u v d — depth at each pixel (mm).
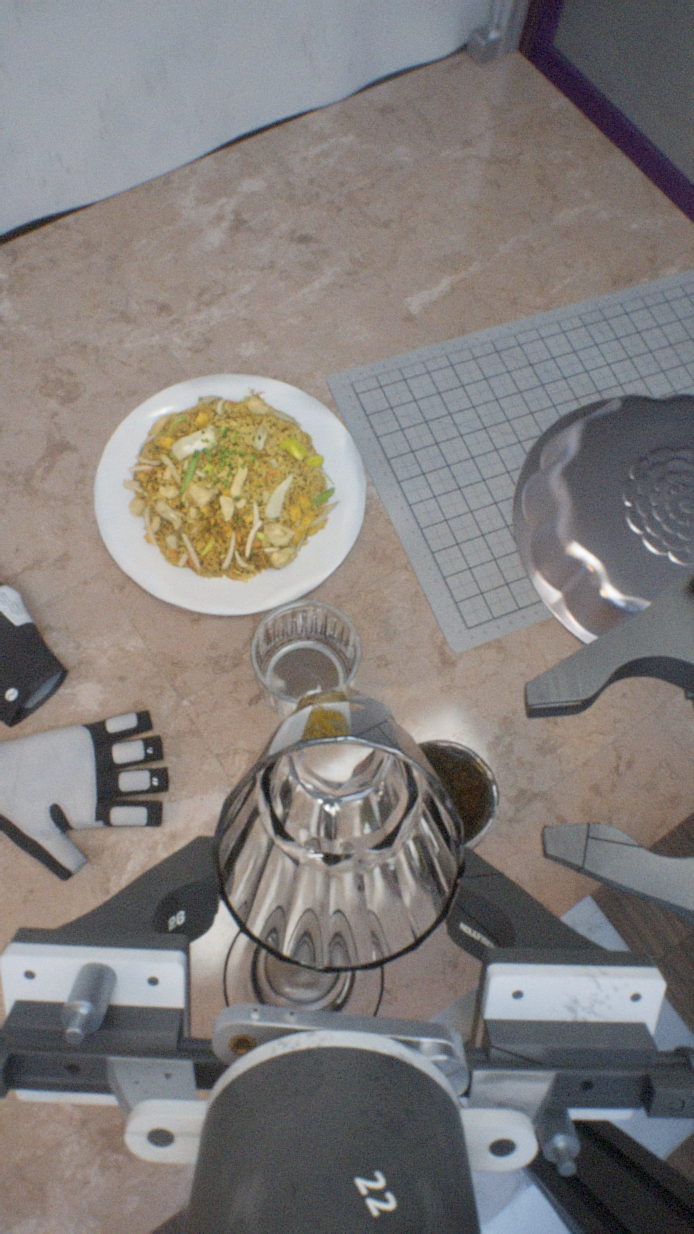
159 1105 157
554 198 831
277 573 661
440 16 842
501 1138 160
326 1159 127
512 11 848
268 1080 145
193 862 234
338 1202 120
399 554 682
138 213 785
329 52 797
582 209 828
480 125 859
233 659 641
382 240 795
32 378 714
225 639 646
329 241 790
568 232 816
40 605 645
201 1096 538
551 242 810
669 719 650
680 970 1327
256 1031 160
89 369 721
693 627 267
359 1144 130
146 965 175
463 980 574
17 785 564
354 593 667
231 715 626
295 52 779
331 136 838
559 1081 176
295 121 842
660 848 1392
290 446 634
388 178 823
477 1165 161
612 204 834
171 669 635
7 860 579
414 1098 144
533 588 677
